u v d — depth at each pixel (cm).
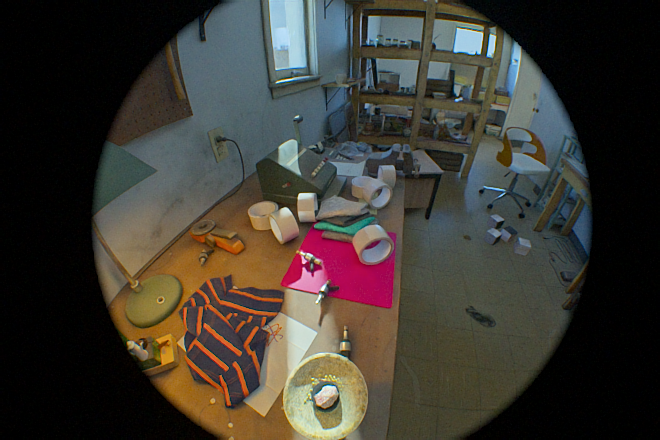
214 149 75.2
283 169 70.1
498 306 135.7
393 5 195.8
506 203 236.8
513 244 182.9
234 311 44.0
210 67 65.5
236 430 28.1
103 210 41.9
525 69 363.5
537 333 117.4
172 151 59.4
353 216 64.5
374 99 260.9
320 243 62.2
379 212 74.8
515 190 261.7
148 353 31.9
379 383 34.8
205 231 60.7
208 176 75.3
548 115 241.6
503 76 431.3
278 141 118.9
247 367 34.7
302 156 78.6
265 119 103.4
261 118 100.1
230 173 86.4
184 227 68.2
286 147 77.6
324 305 47.1
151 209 55.8
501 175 296.0
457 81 439.1
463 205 232.7
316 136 174.2
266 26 85.3
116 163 21.2
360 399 27.3
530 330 119.8
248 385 32.7
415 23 417.9
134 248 51.8
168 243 62.2
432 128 288.9
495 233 180.2
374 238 50.2
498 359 108.6
